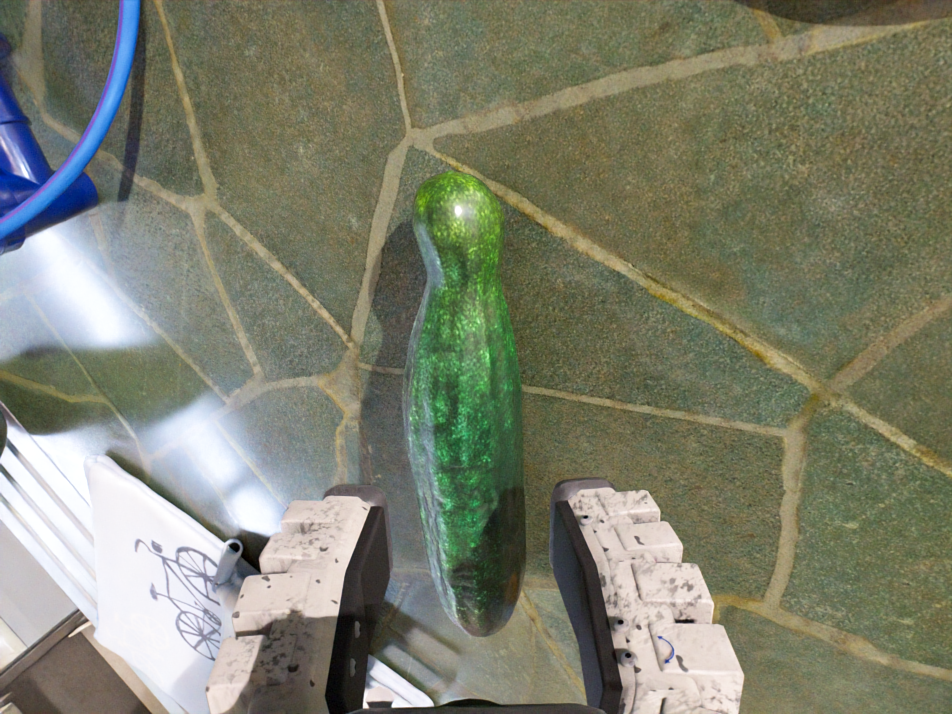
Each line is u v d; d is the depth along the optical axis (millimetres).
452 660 257
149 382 268
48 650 1757
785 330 137
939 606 149
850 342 132
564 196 146
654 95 128
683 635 102
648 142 133
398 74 152
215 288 220
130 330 257
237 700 98
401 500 225
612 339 157
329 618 109
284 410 234
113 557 345
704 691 97
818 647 171
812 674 176
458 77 145
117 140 209
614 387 163
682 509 171
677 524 174
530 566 209
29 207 177
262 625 110
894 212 118
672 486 169
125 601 364
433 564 186
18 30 207
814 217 125
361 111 161
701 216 134
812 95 116
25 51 210
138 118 200
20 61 214
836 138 117
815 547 157
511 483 171
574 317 160
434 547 181
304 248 192
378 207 172
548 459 185
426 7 142
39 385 318
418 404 158
